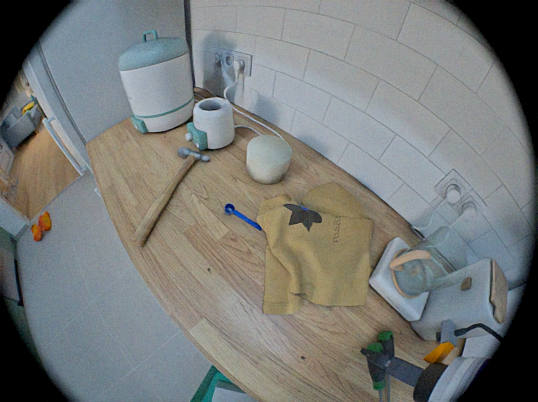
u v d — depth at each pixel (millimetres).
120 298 970
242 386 231
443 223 371
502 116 136
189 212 418
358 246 376
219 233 398
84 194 1374
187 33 597
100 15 262
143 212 402
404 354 260
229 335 285
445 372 82
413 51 217
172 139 557
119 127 587
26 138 1863
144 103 455
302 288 343
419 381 106
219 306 314
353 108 408
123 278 1053
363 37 269
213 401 525
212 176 484
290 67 448
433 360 121
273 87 537
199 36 564
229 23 448
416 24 172
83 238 1141
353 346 282
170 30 506
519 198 155
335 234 393
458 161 270
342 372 250
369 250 390
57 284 863
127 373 685
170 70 415
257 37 436
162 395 658
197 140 488
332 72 380
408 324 301
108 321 855
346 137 477
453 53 156
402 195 442
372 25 236
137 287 1042
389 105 335
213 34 519
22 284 704
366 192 513
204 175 483
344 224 399
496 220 227
